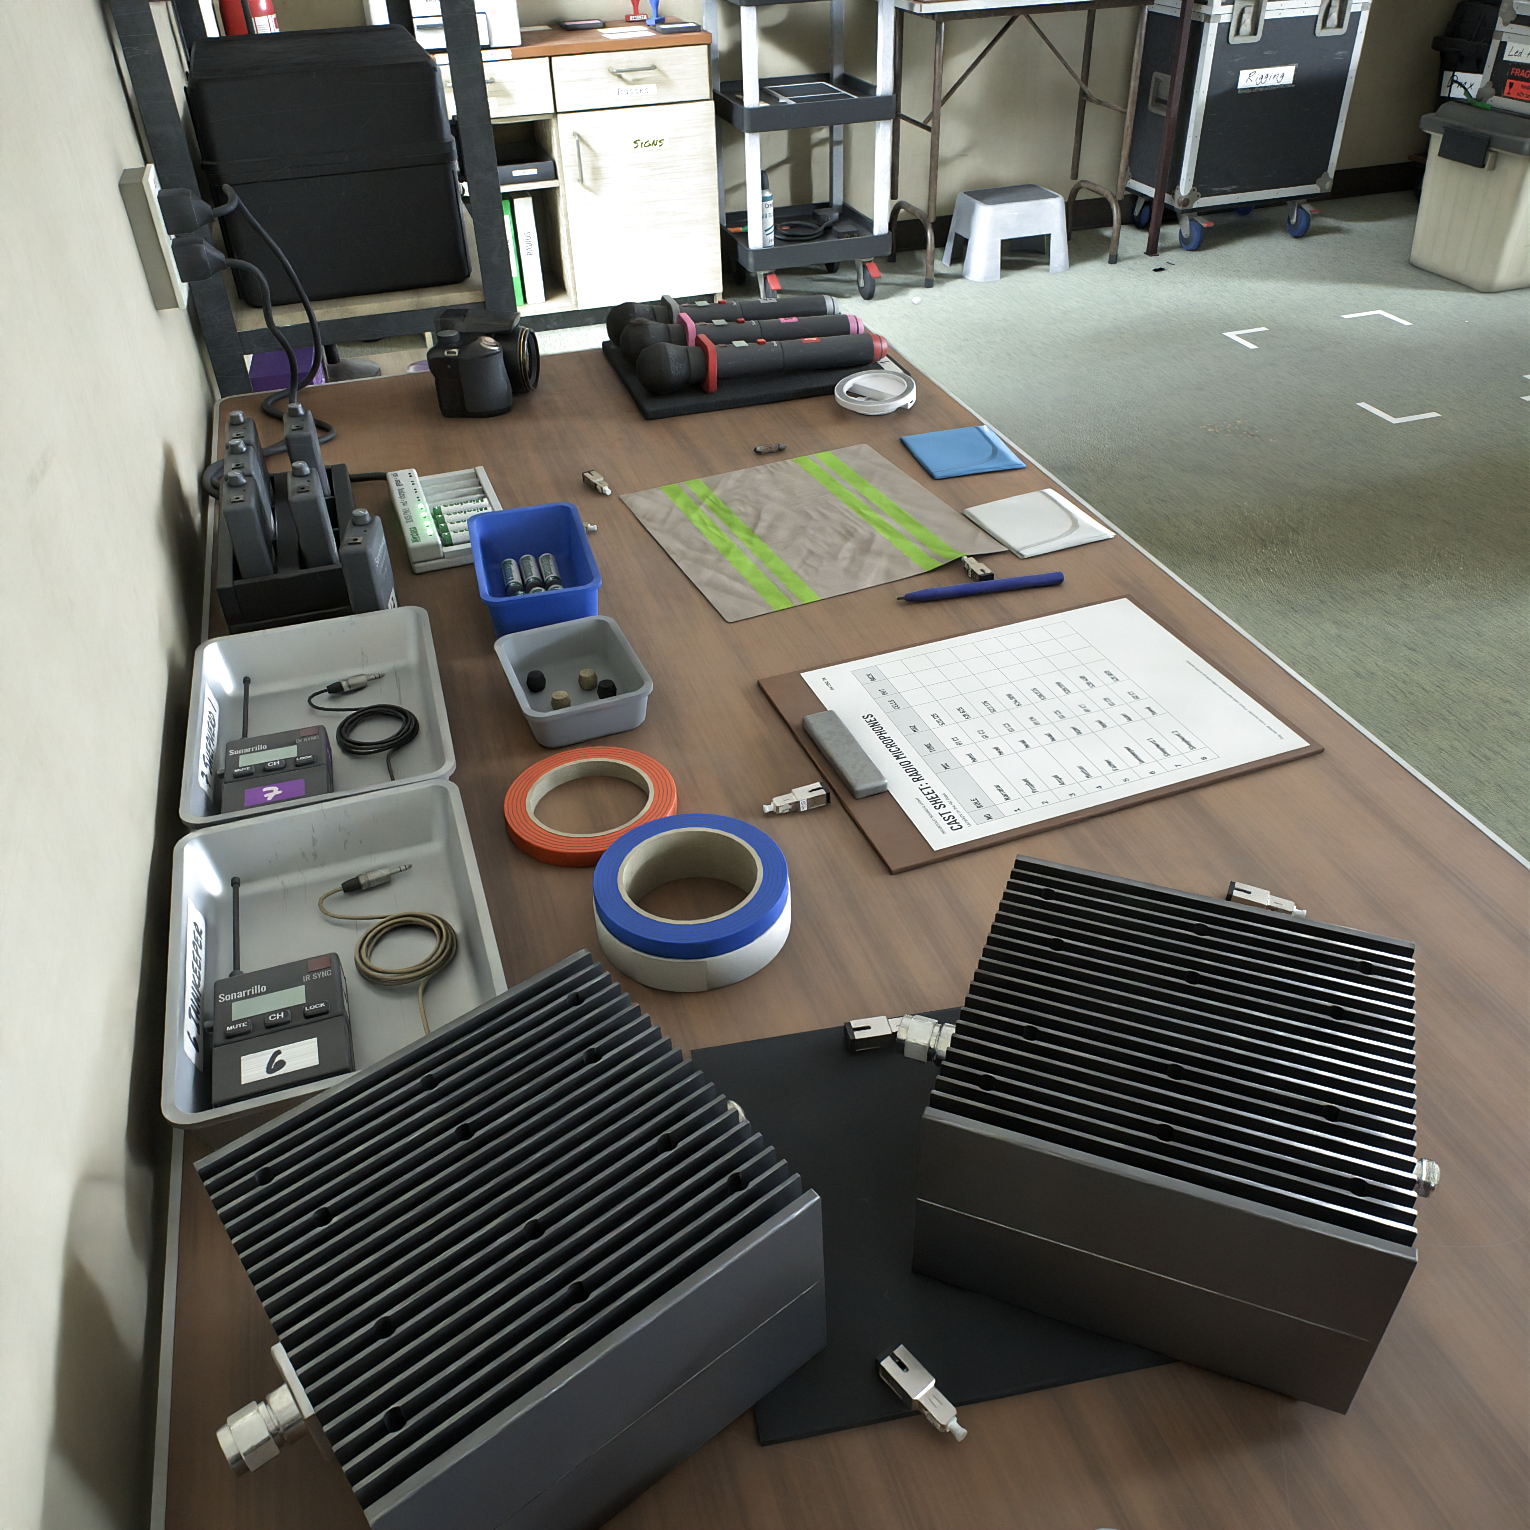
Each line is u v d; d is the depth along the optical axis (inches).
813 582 42.02
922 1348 21.04
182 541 42.47
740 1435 20.15
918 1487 19.46
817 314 60.57
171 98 51.67
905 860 30.72
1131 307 154.26
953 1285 21.92
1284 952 22.45
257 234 56.42
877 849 31.08
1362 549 103.96
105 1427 19.18
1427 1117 24.60
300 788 31.92
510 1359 16.93
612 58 137.36
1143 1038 21.05
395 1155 19.63
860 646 38.85
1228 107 161.75
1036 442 122.88
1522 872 30.03
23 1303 17.21
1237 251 171.70
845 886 30.28
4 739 21.18
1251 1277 18.94
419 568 43.16
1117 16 167.36
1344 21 160.00
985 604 40.66
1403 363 136.98
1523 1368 20.67
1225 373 136.04
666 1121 19.86
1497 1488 19.23
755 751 34.69
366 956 28.50
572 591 38.07
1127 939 22.80
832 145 162.04
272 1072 24.71
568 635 37.76
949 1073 20.51
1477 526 106.62
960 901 29.76
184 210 46.53
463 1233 18.56
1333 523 107.75
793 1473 19.67
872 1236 22.71
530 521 42.79
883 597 41.19
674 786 32.77
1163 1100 19.95
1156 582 41.50
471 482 47.76
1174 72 158.56
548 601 38.20
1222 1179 18.68
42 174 33.15
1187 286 160.20
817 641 39.14
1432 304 152.16
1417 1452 19.67
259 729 35.96
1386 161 191.45
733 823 30.03
